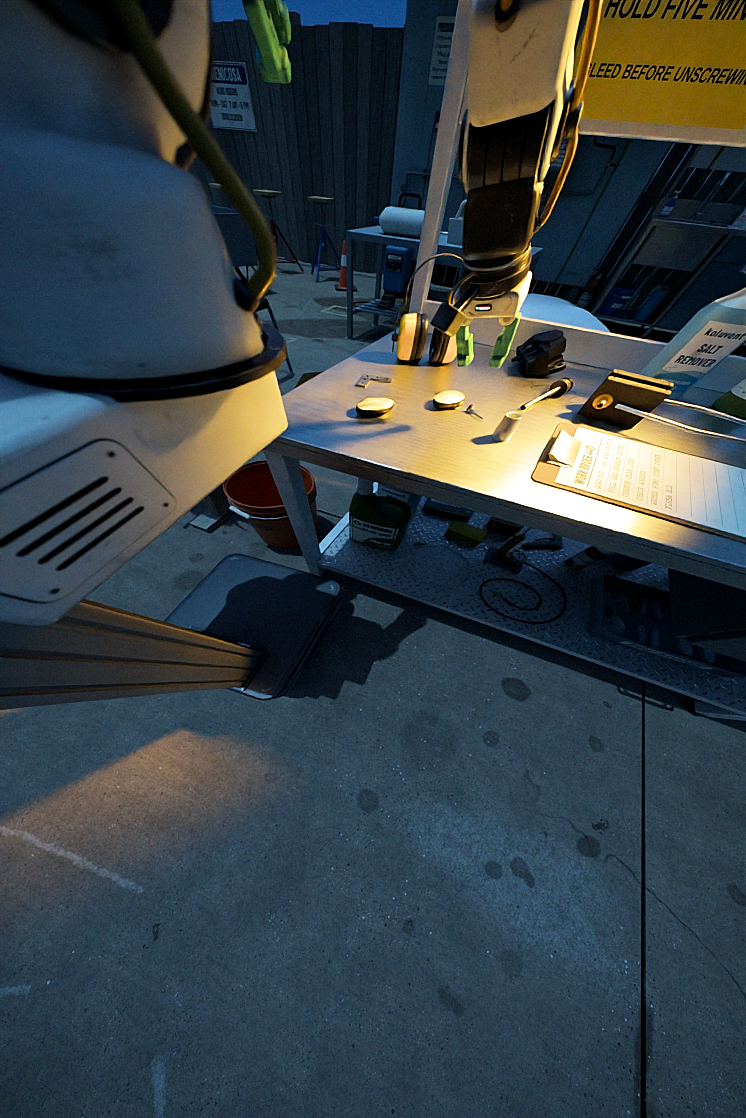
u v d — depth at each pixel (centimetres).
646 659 84.8
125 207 7.4
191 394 12.0
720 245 247.6
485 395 56.0
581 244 301.0
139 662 33.8
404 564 99.4
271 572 89.1
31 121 6.3
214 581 86.1
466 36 40.1
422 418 49.5
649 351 62.2
